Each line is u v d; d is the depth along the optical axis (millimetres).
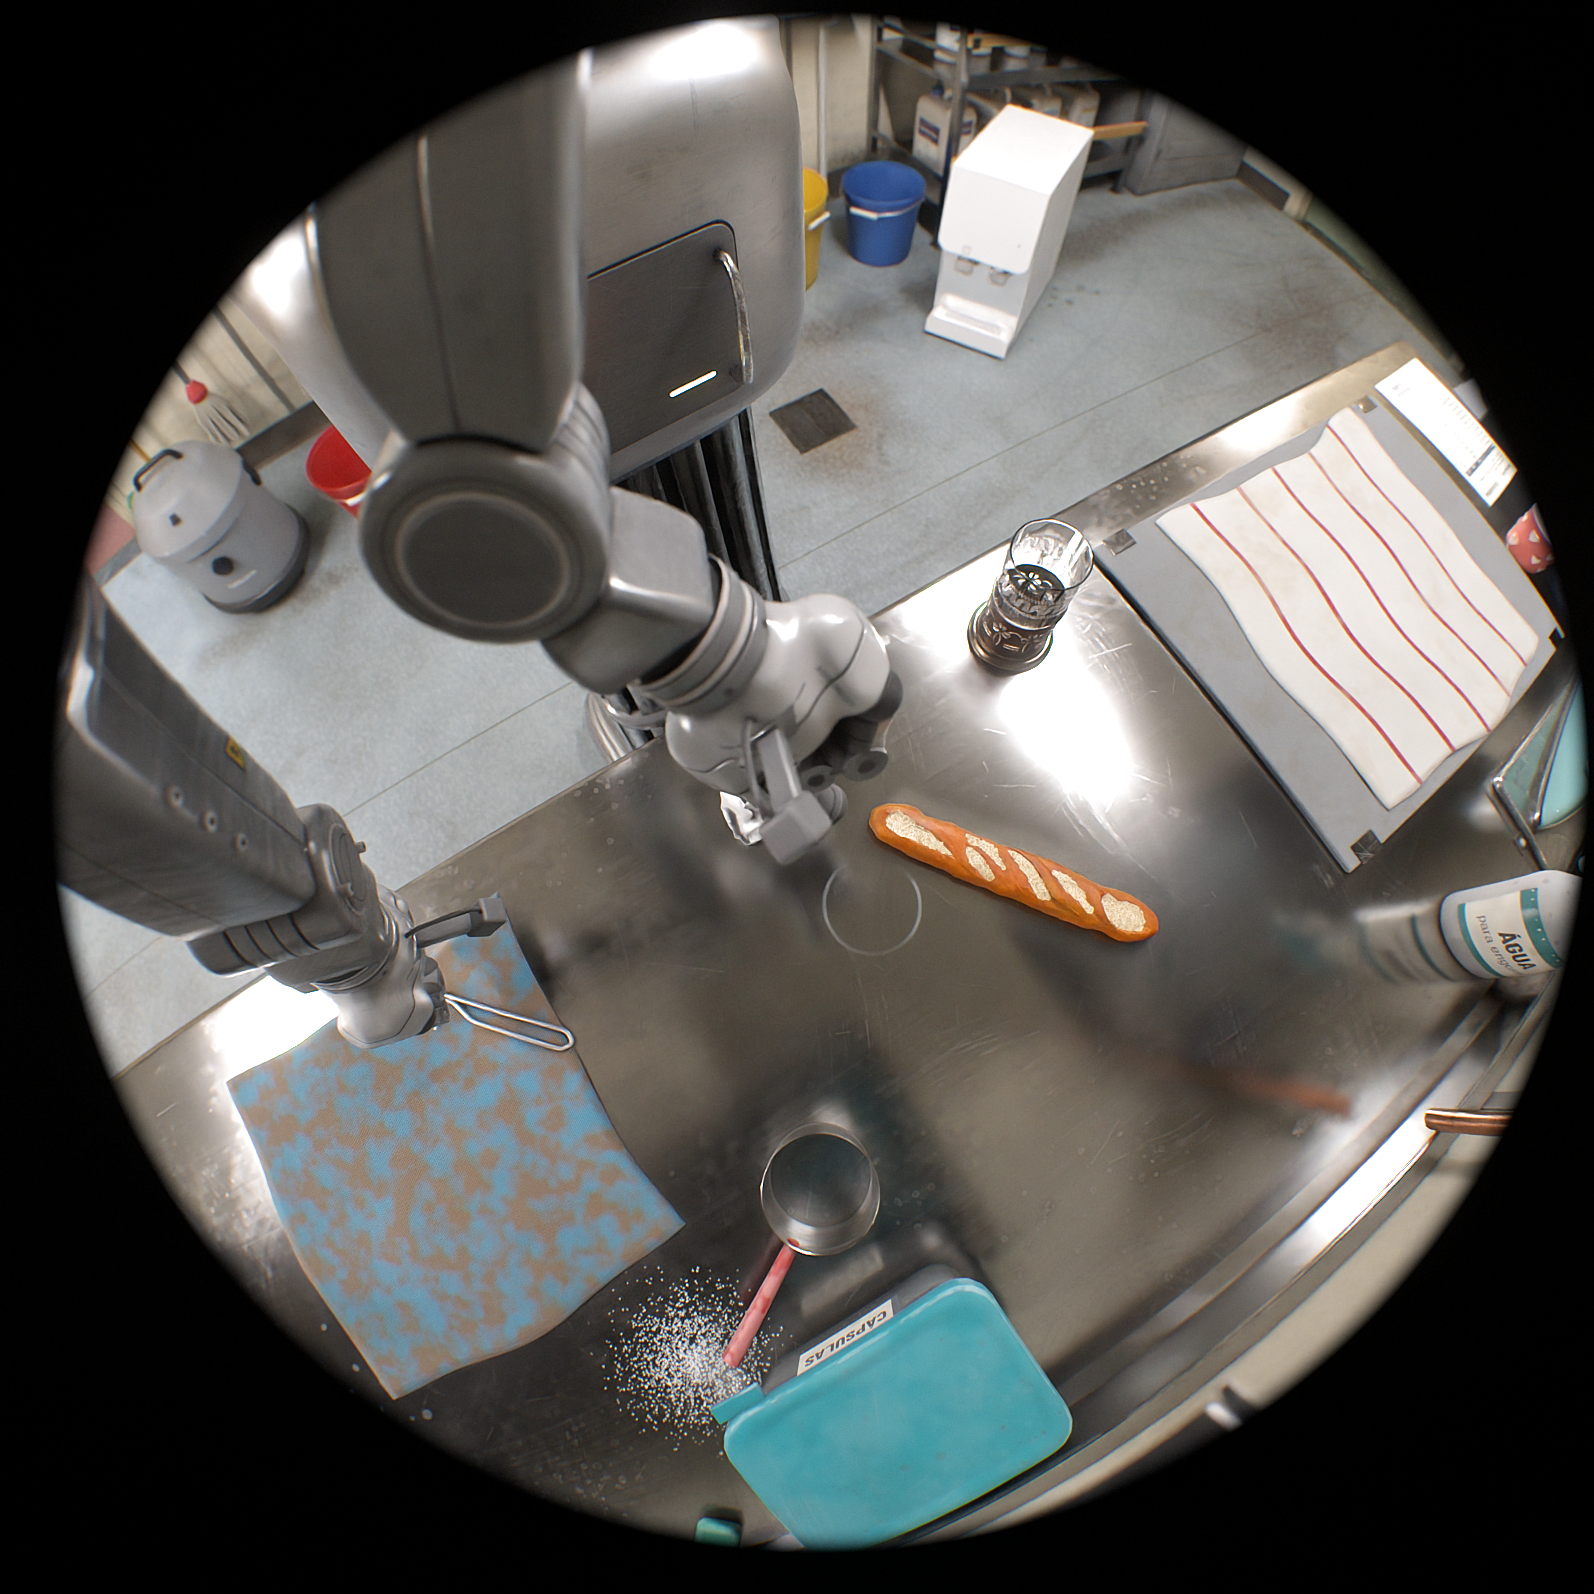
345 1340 441
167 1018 1374
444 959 532
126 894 180
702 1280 465
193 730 188
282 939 268
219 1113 493
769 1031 517
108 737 137
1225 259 2101
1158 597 618
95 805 137
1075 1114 497
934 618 622
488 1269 464
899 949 535
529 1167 487
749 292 412
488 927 421
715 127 310
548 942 538
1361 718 581
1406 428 703
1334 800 559
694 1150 492
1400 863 550
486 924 416
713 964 532
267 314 286
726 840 562
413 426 147
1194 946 533
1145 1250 466
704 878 553
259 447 1800
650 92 283
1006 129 1535
